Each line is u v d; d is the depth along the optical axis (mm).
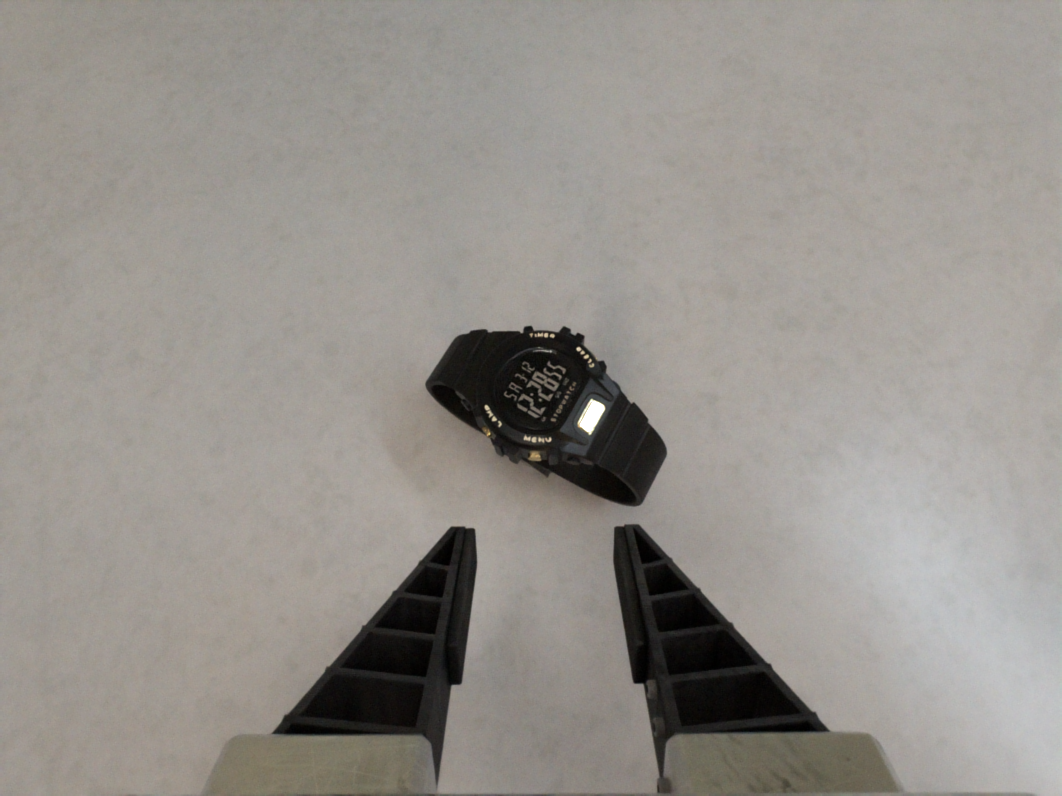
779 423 237
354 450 242
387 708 98
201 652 220
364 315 261
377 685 97
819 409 238
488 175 282
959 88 285
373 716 100
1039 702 201
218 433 247
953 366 241
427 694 93
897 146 276
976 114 280
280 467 241
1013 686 203
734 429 237
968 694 203
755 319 252
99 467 245
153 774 207
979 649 207
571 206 274
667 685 93
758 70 294
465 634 115
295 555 229
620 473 187
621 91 294
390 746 83
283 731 88
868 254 259
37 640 224
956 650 208
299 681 215
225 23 322
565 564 223
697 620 112
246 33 319
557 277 263
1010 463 227
